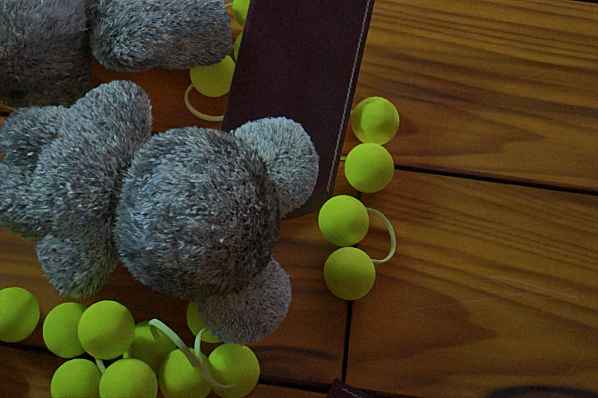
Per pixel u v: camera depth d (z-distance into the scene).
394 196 0.633
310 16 0.628
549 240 0.622
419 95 0.665
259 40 0.627
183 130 0.552
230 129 0.621
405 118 0.657
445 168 0.643
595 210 0.632
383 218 0.620
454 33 0.687
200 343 0.589
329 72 0.627
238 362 0.556
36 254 0.610
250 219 0.532
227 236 0.525
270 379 0.582
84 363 0.558
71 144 0.561
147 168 0.541
